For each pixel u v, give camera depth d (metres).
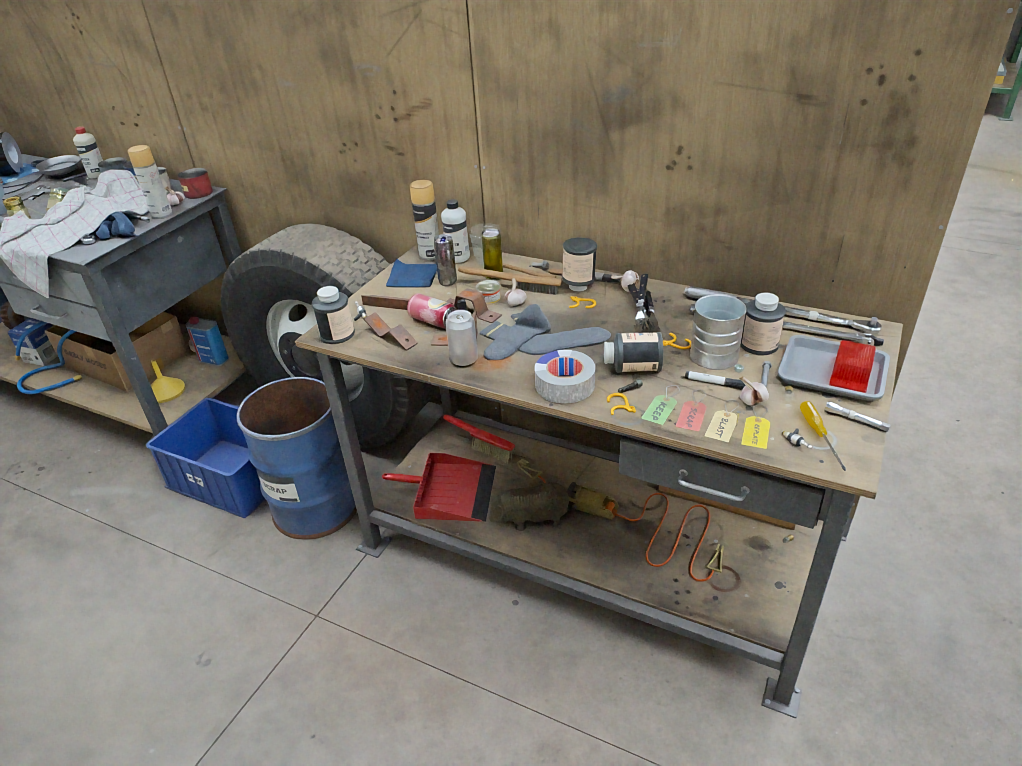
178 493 2.628
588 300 1.964
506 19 1.845
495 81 1.951
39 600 2.284
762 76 1.658
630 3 1.695
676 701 1.911
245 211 2.664
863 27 1.522
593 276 1.981
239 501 2.469
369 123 2.206
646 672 1.981
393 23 1.988
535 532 2.181
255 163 2.508
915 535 2.297
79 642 2.155
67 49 2.603
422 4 1.921
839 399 1.586
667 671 1.980
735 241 1.904
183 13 2.285
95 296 2.288
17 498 2.653
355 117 2.217
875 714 1.855
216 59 2.329
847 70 1.578
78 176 2.777
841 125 1.643
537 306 1.839
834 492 1.446
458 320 1.694
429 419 2.879
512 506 2.128
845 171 1.692
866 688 1.911
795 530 2.133
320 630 2.142
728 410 1.577
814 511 1.500
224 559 2.374
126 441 2.875
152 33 2.390
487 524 2.217
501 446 2.405
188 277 2.622
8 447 2.885
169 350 2.935
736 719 1.865
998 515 2.342
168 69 2.444
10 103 2.918
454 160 2.146
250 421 2.342
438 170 2.191
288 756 1.853
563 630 2.097
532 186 2.079
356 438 2.119
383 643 2.096
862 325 1.771
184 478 2.543
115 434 2.913
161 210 2.421
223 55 2.308
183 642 2.135
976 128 1.533
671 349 1.768
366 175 2.323
